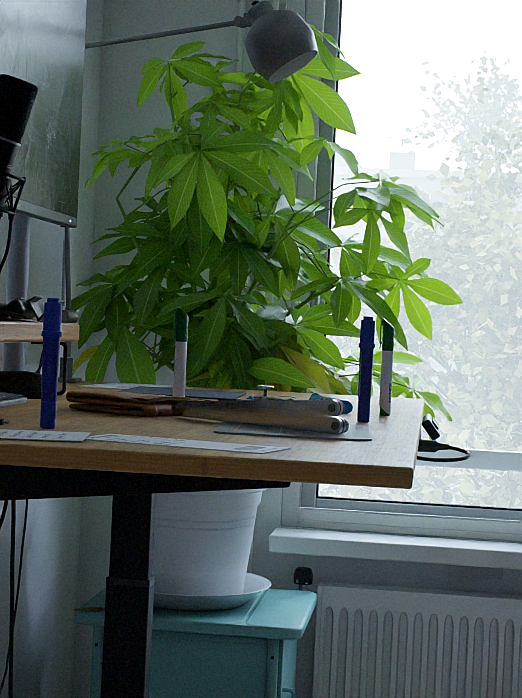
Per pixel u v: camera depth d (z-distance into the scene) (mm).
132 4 3410
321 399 1686
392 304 2938
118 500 2556
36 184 2174
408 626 3248
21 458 1366
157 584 2924
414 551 3217
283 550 3251
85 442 1423
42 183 2207
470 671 3233
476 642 3241
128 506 2554
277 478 1338
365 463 1341
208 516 2894
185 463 1348
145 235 3034
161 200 2926
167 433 1585
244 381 2804
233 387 2815
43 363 1572
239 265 2922
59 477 1523
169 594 2857
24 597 2991
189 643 2852
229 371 2838
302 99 3046
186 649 2853
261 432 1632
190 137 2958
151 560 2575
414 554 3217
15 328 1910
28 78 2107
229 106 3003
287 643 2919
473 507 3349
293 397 2519
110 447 1381
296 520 3382
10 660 2303
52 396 1571
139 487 1513
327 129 3373
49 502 3149
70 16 2323
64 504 3280
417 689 3258
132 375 2867
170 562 2906
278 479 1338
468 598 3235
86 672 3441
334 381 2962
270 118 3008
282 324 2900
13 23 2023
